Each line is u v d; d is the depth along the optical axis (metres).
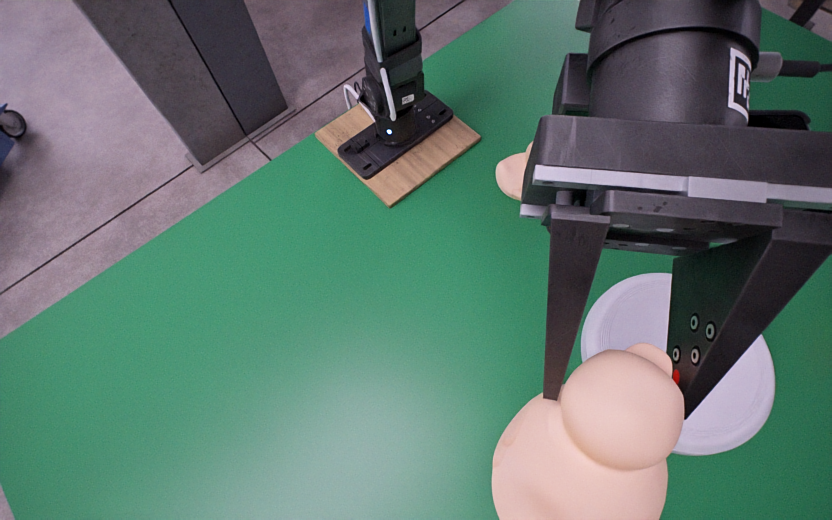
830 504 0.479
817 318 0.568
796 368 0.542
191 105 1.463
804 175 0.140
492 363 0.557
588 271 0.158
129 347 0.581
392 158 0.677
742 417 0.495
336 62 1.876
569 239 0.152
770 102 0.727
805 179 0.140
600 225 0.147
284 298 0.604
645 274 0.586
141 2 1.175
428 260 0.622
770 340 0.558
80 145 1.722
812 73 0.173
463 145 0.695
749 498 0.484
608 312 0.552
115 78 1.878
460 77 0.774
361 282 0.611
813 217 0.138
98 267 1.487
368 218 0.655
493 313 0.585
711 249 0.176
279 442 0.524
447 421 0.529
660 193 0.150
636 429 0.163
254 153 1.677
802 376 0.538
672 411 0.167
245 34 1.436
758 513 0.478
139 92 1.837
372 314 0.590
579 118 0.151
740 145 0.143
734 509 0.480
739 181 0.138
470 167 0.689
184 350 0.577
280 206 0.669
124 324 0.595
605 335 0.540
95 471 0.517
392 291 0.603
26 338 0.591
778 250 0.141
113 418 0.543
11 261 1.507
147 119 1.770
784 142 0.142
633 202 0.141
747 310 0.156
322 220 0.656
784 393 0.530
